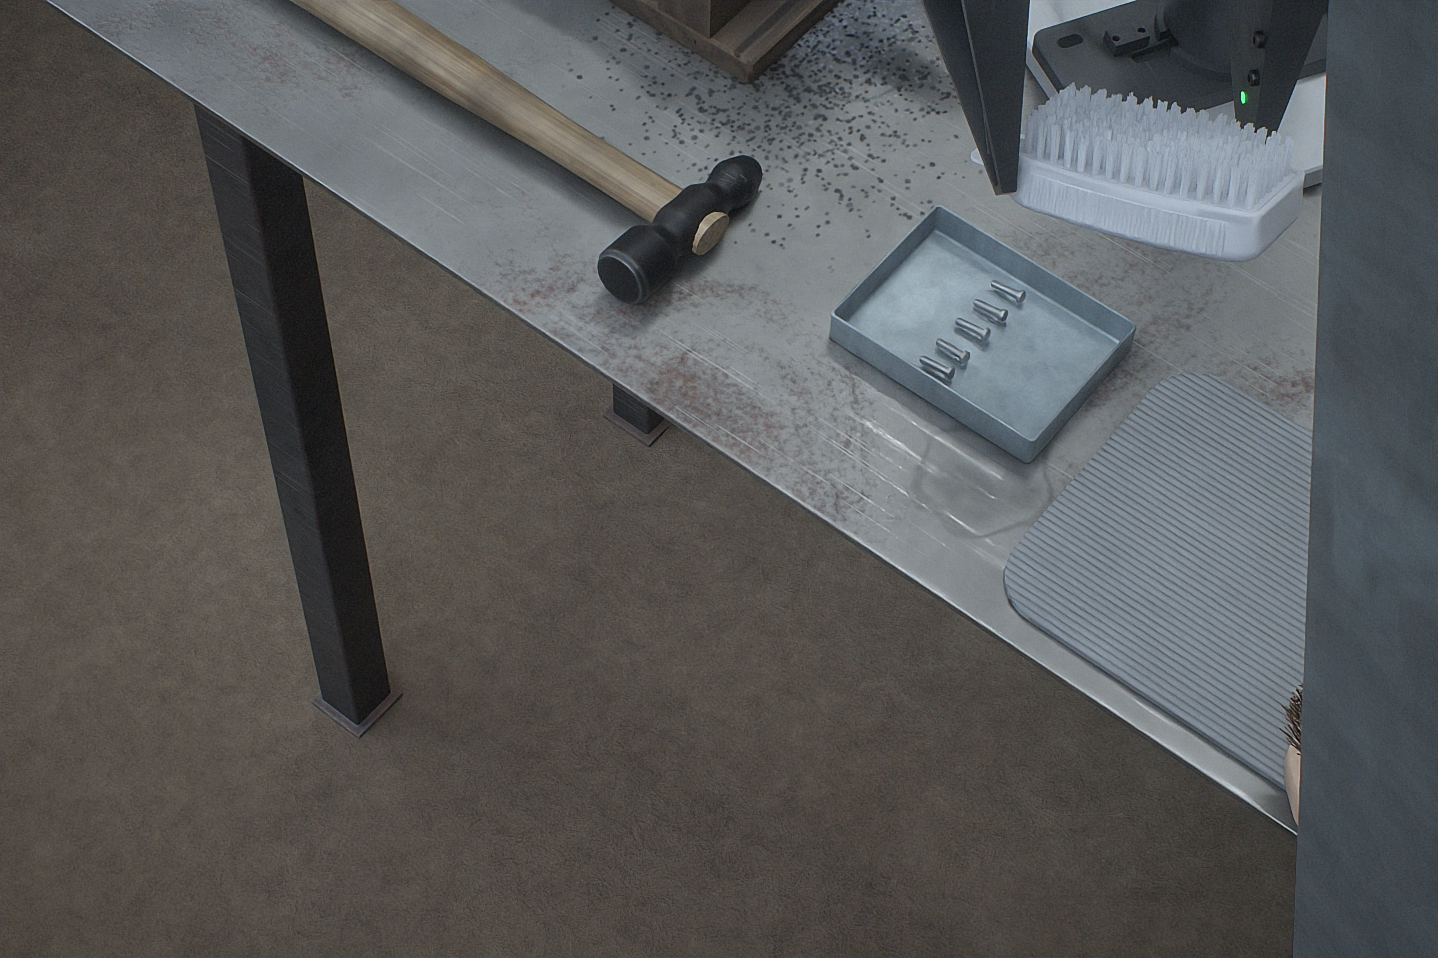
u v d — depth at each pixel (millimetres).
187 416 2205
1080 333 1270
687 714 2057
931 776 2031
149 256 2300
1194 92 1327
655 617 2106
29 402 2210
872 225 1307
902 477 1222
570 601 2112
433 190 1313
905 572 1193
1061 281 1265
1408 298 634
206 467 2177
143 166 2358
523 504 2164
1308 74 1347
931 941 1954
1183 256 1300
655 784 2022
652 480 2180
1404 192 625
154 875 1969
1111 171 883
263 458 2183
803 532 2155
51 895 1958
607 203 1311
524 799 2012
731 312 1274
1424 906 691
